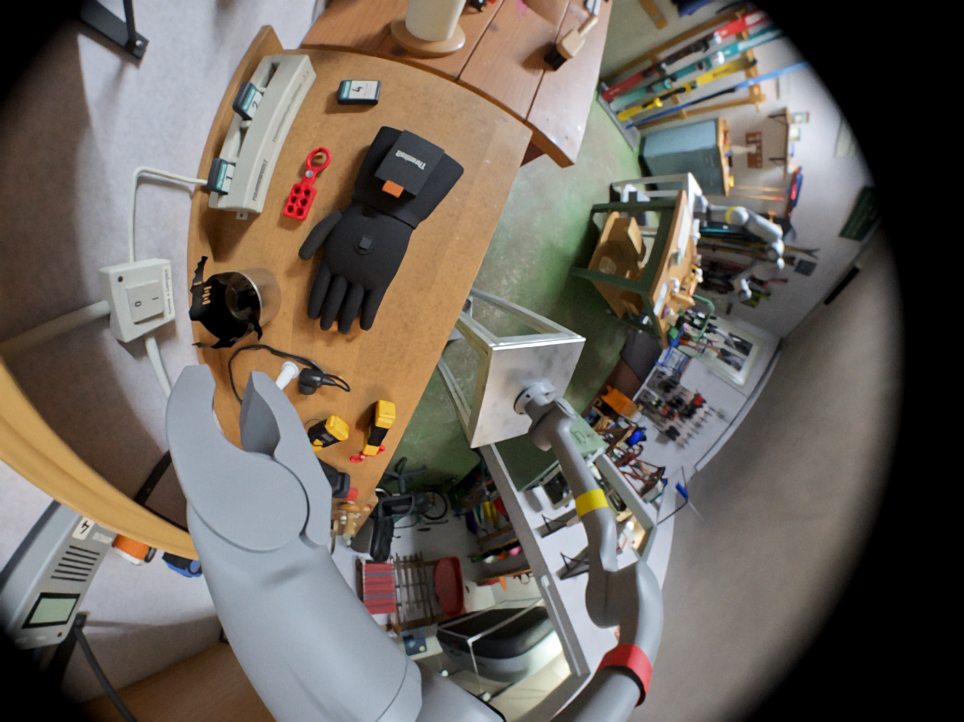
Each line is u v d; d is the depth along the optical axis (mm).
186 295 167
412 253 255
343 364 330
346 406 380
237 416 357
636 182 530
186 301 170
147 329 94
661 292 514
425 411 1677
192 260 147
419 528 2167
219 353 273
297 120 116
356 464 498
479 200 221
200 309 156
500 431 500
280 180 163
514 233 1009
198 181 91
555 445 298
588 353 1680
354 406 383
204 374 73
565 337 395
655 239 480
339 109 120
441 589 1343
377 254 215
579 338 384
